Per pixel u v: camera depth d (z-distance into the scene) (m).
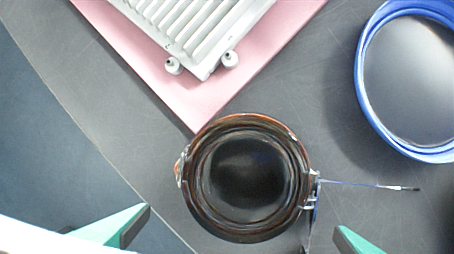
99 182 1.248
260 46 0.280
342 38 0.276
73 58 0.337
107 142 0.318
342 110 0.271
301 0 0.275
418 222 0.247
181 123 0.303
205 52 0.263
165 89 0.296
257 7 0.265
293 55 0.285
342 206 0.265
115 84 0.322
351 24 0.275
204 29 0.253
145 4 0.269
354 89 0.270
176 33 0.266
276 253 0.274
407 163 0.254
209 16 0.268
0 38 1.462
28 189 1.334
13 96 1.397
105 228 0.092
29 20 0.360
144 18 0.285
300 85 0.281
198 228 0.291
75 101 0.331
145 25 0.287
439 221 0.241
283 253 0.272
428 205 0.246
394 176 0.256
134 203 1.207
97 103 0.325
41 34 0.352
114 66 0.324
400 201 0.253
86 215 1.251
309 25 0.283
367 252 0.090
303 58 0.282
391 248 0.250
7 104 1.404
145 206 0.122
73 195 1.272
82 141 1.280
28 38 0.357
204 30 0.255
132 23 0.310
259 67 0.279
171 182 0.300
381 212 0.256
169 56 0.298
